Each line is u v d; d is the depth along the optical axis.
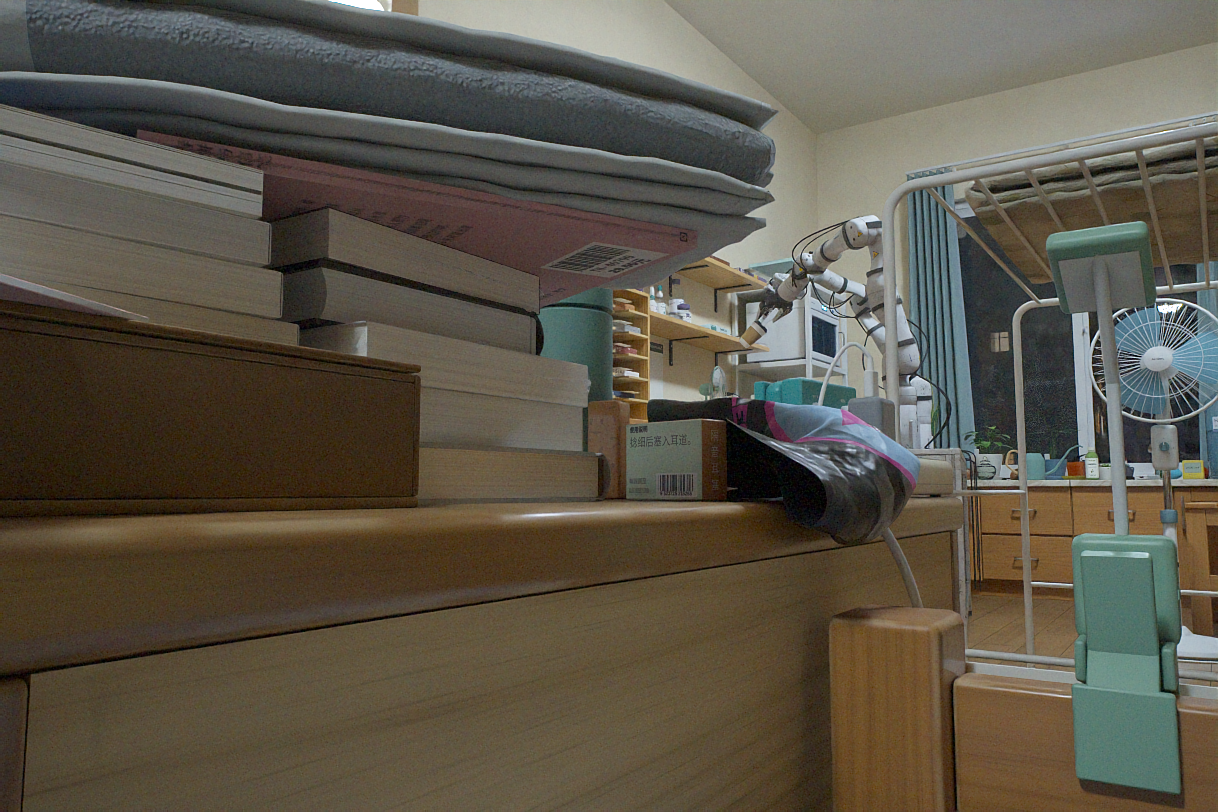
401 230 0.403
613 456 0.555
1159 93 4.418
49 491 0.212
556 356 0.621
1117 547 0.446
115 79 0.303
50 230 0.280
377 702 0.248
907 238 5.062
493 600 0.290
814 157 5.381
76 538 0.181
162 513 0.235
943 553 0.756
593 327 0.629
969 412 4.742
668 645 0.378
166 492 0.235
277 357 0.265
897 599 0.644
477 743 0.279
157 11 0.314
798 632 0.492
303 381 0.272
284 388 0.267
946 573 0.761
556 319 0.624
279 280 0.340
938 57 4.459
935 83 4.744
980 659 2.677
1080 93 4.618
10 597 0.169
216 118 0.329
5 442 0.204
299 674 0.227
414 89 0.347
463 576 0.270
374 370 0.296
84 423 0.219
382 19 0.339
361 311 0.385
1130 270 0.426
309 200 0.361
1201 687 0.436
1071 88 4.644
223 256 0.319
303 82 0.334
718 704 0.411
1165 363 2.828
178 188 0.304
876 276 2.770
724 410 0.619
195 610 0.199
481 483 0.401
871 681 0.465
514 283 0.471
